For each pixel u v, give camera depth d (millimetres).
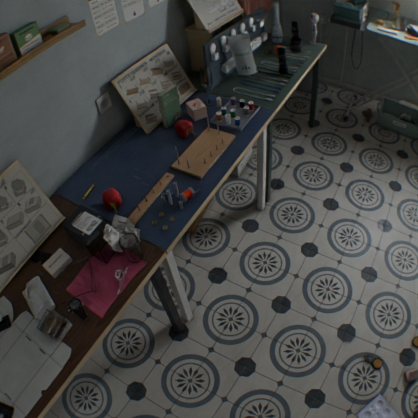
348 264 1983
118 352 1799
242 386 1617
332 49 2938
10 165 1290
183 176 1505
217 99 1778
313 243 2110
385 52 2626
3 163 1255
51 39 1095
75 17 1257
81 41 1348
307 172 2493
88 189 1524
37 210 1341
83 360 1041
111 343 1836
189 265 2115
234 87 1924
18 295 1206
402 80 2716
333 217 2214
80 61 1395
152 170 1551
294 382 1592
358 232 2115
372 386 1495
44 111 1343
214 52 1787
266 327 1810
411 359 1537
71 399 1626
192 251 2176
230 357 1726
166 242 1298
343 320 1766
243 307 1903
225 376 1662
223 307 1917
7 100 1159
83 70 1433
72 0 1198
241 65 1949
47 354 1044
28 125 1298
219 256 2132
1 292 1220
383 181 2363
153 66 1729
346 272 1951
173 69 1821
